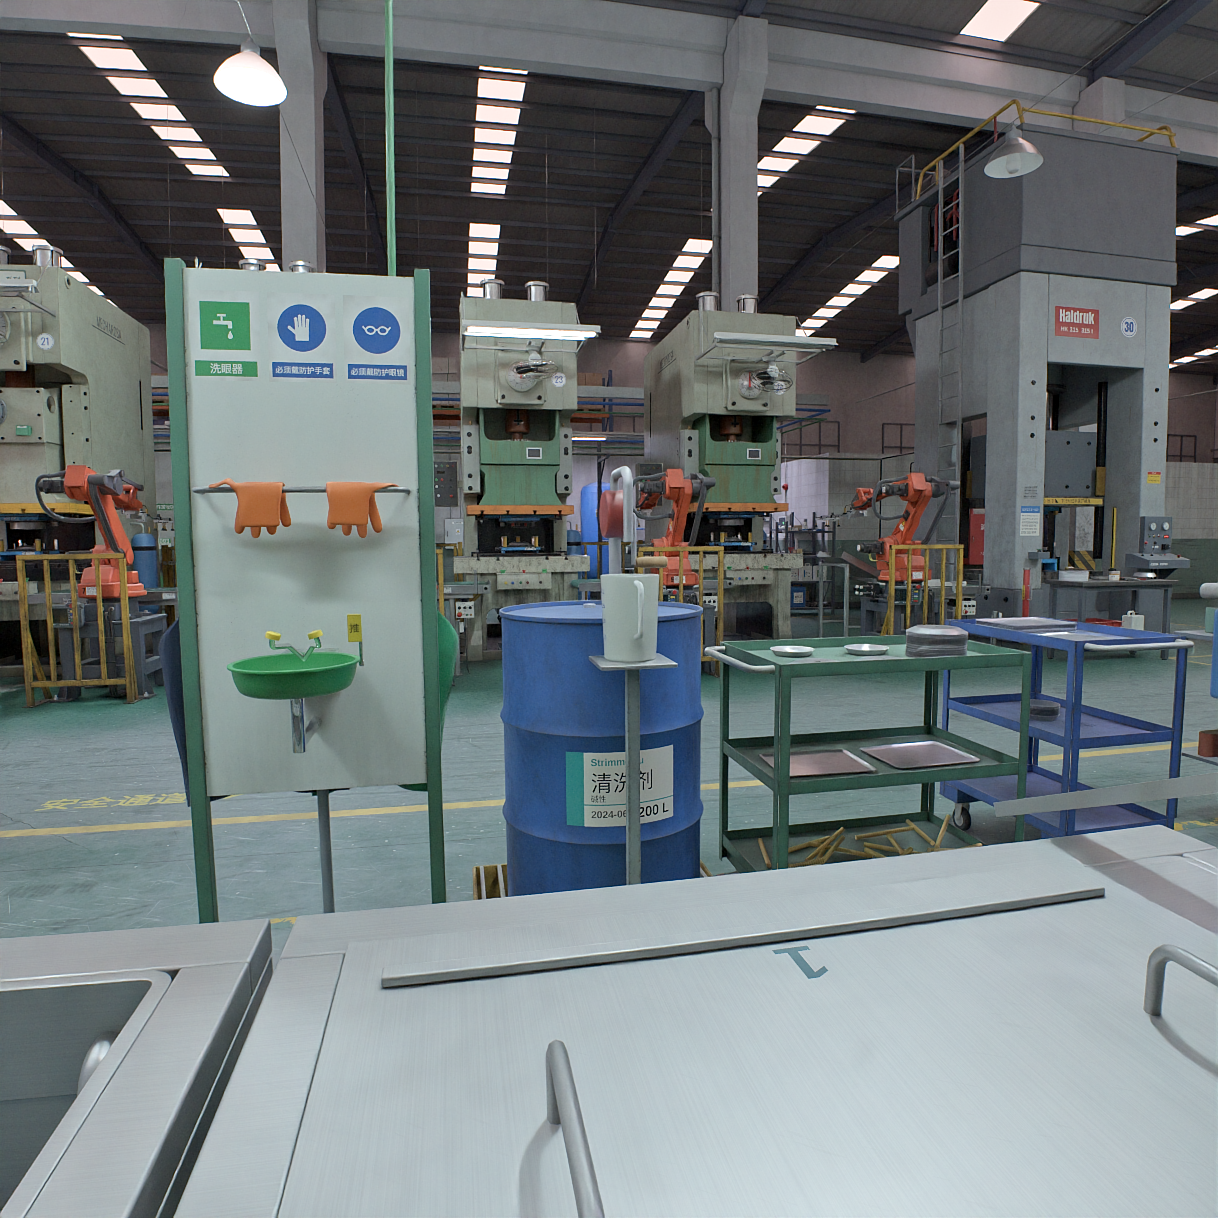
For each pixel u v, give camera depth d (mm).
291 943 572
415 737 2115
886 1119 385
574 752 1944
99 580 5716
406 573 2076
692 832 2107
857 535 13291
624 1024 469
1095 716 2953
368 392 2019
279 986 515
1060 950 543
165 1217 371
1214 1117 375
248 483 1897
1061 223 8485
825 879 678
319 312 1977
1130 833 767
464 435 7969
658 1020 472
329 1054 439
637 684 1808
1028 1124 378
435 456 15501
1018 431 8622
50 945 562
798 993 499
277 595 2012
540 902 640
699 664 2127
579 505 16178
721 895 650
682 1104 399
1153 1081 404
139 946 564
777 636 8568
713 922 596
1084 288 8655
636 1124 385
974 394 9399
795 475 14371
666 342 9031
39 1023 510
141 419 8675
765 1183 347
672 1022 470
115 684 5791
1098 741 2524
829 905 621
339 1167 356
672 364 8809
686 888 664
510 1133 379
